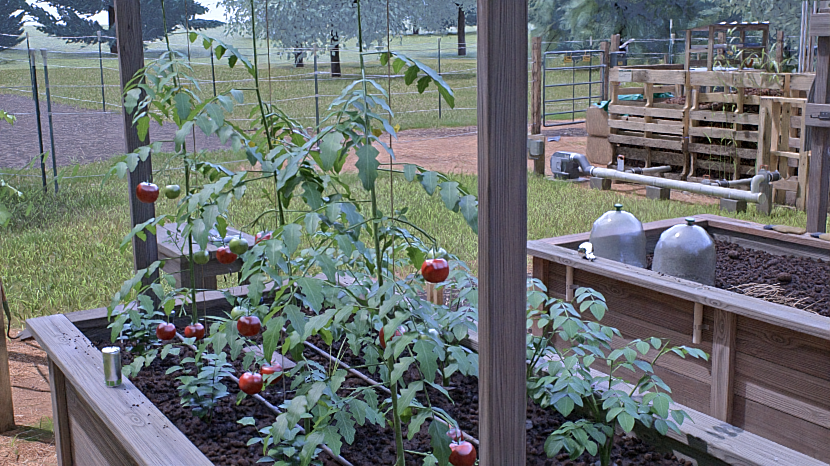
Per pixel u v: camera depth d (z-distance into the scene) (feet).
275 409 9.934
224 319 12.972
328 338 9.649
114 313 11.386
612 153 36.895
